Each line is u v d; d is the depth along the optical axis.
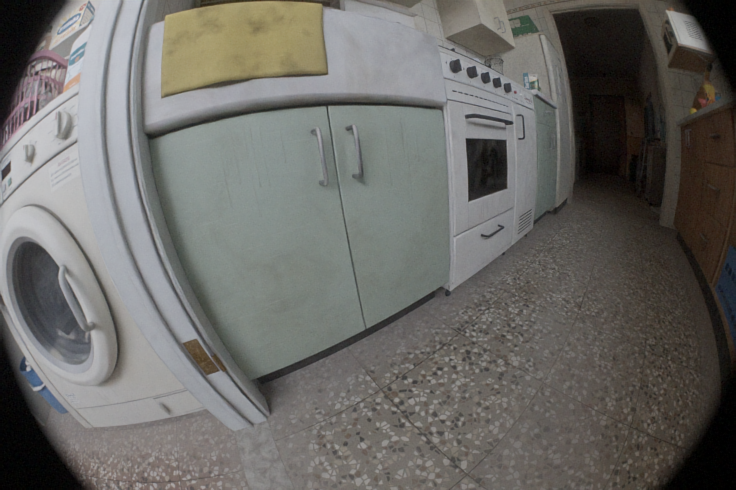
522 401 0.359
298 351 0.469
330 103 0.411
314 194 0.413
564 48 2.219
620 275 0.622
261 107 0.317
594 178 3.020
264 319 0.409
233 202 0.334
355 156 0.440
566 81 1.277
